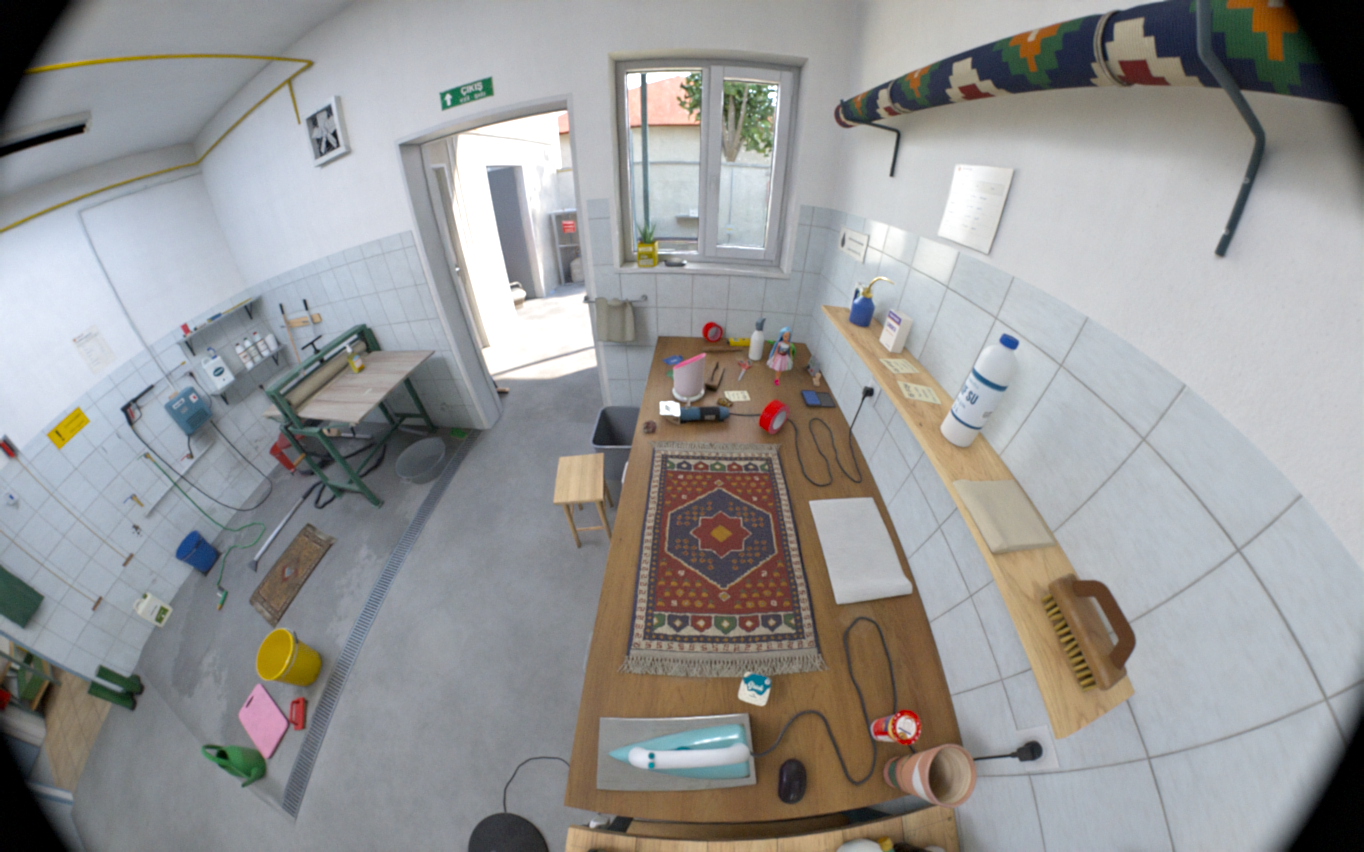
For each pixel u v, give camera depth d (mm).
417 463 2169
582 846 386
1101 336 299
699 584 800
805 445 1210
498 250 3540
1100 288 288
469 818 702
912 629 672
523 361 3358
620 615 743
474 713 1041
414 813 655
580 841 394
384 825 574
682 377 1333
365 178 1219
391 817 610
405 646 1207
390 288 1691
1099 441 310
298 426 1346
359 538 1628
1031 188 376
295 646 890
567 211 4560
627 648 681
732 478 1076
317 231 1372
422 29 758
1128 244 222
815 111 1083
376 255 1534
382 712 940
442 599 1434
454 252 2883
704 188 1483
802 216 1418
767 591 781
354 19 614
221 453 1451
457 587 1498
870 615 717
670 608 751
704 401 1417
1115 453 280
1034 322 436
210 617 907
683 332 1895
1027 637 274
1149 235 185
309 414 1344
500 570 1604
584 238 1553
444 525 1792
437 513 1855
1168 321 185
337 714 861
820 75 970
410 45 799
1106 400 297
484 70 959
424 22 736
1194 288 139
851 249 1216
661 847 395
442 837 614
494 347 3654
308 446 1881
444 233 1688
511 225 4199
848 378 1318
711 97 1164
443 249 1713
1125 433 264
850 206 1188
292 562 1380
